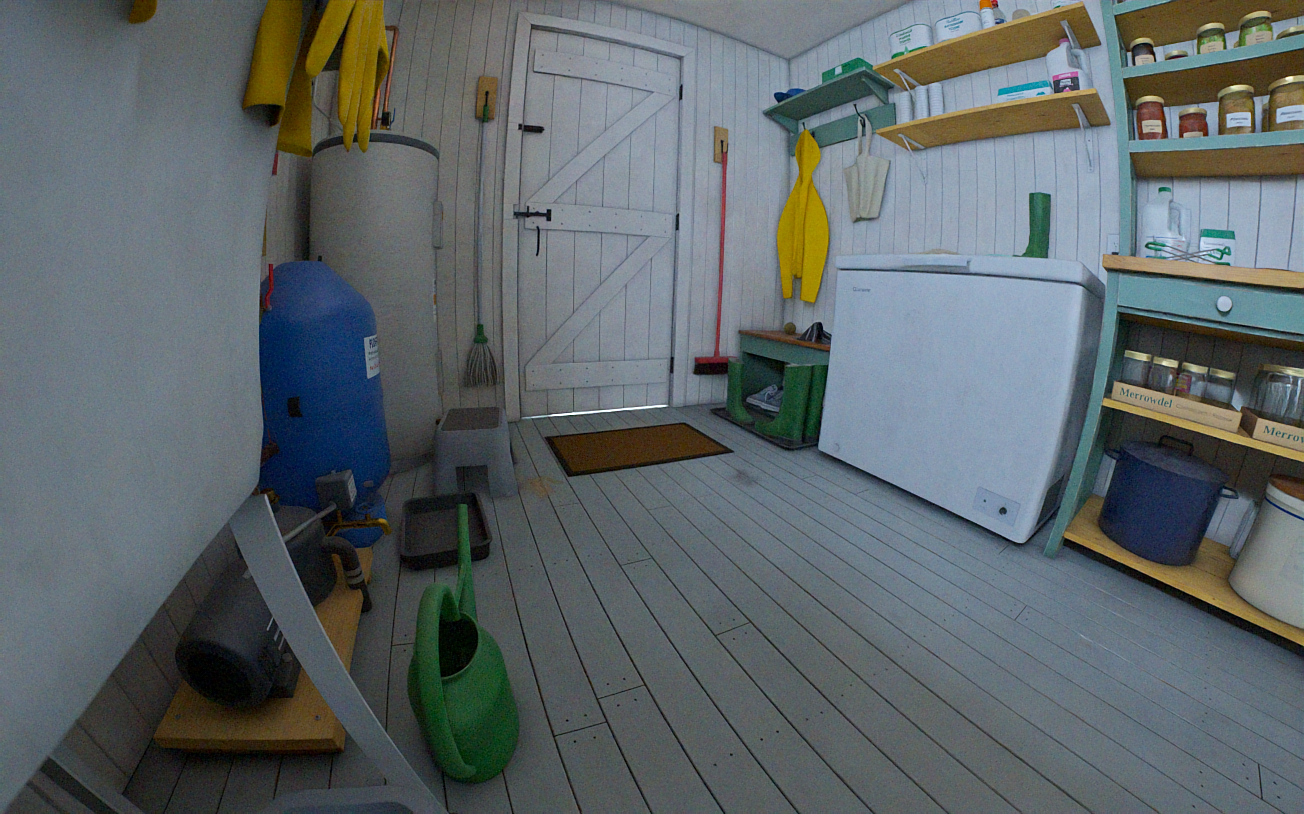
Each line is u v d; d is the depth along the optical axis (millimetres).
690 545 1101
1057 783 322
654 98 1992
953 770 410
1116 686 435
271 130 144
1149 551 634
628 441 1868
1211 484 514
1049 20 752
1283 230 407
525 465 1577
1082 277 749
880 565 978
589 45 1791
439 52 1510
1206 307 477
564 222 1980
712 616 831
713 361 2424
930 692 572
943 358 1181
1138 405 678
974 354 1078
